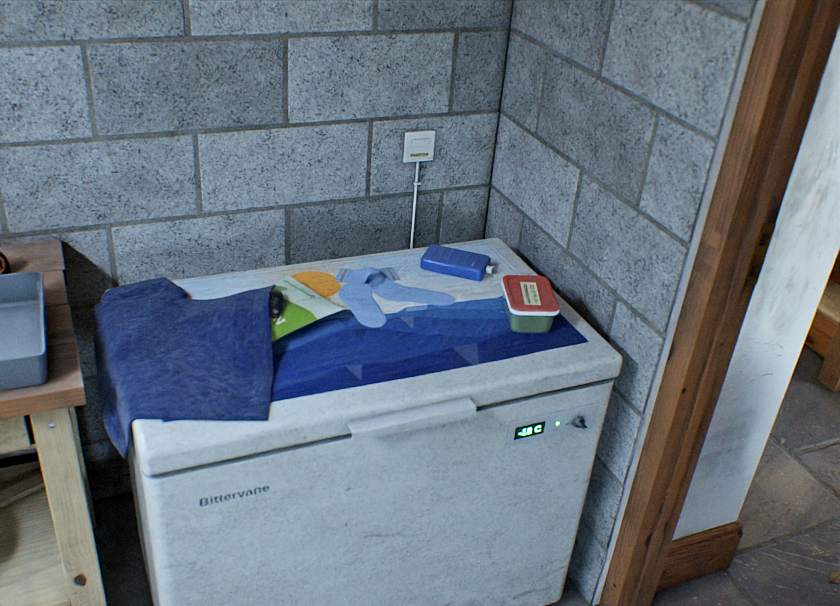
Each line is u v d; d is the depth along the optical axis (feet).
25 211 6.622
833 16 4.895
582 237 6.885
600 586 7.584
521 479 6.453
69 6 5.999
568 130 6.828
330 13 6.743
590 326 6.489
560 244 7.217
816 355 11.552
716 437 7.069
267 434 5.233
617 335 6.647
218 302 6.163
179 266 7.376
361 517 5.975
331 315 6.340
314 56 6.874
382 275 6.794
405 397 5.578
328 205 7.634
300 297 6.189
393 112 7.405
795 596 7.972
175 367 5.640
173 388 5.451
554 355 6.111
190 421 5.218
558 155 7.029
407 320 6.358
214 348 5.817
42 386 5.243
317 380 5.655
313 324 6.219
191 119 6.754
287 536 5.785
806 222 6.090
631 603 7.480
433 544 6.448
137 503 6.792
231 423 5.230
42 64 6.128
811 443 9.923
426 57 7.256
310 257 7.840
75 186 6.673
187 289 6.502
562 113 6.870
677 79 5.567
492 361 5.987
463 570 6.769
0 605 6.317
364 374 5.749
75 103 6.354
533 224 7.575
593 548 7.480
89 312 7.274
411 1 6.948
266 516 5.609
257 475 5.391
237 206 7.296
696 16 5.320
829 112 5.602
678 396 6.214
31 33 5.994
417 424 5.532
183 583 5.634
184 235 7.245
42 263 6.485
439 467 6.020
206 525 5.444
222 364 5.699
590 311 6.947
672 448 6.516
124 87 6.430
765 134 5.172
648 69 5.816
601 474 7.165
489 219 8.339
